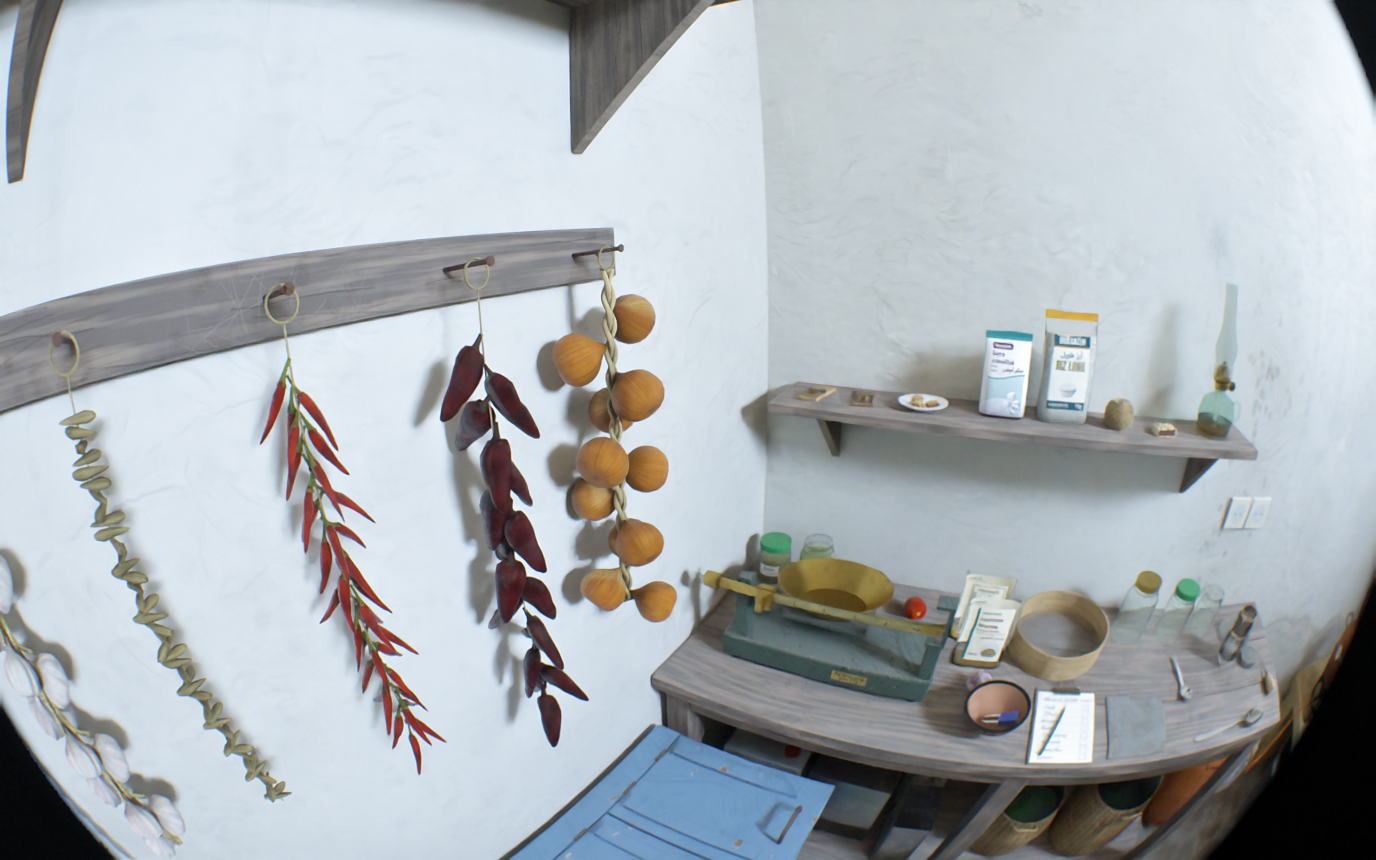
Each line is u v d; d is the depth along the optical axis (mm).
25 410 163
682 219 951
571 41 665
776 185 1233
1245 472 620
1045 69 817
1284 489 512
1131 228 781
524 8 592
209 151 314
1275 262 523
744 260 1177
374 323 487
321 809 354
